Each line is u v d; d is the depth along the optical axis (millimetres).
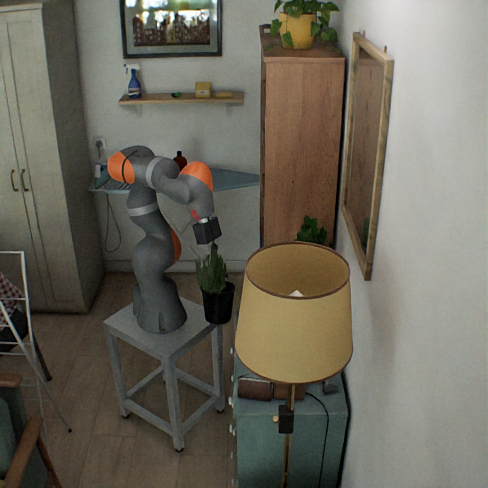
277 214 2286
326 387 2010
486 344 821
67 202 3343
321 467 2062
